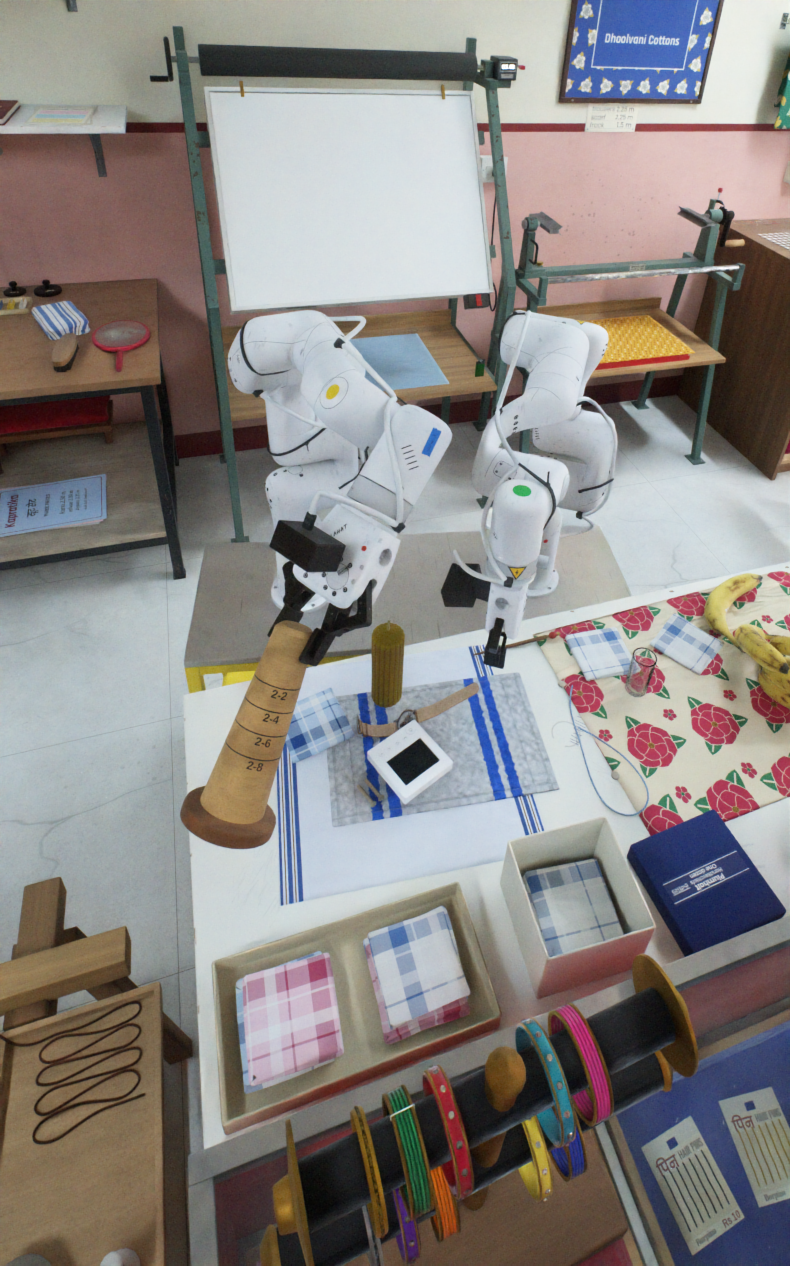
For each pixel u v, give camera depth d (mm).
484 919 943
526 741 1154
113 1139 883
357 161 2246
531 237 2626
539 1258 585
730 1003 915
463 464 3050
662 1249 752
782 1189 825
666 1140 853
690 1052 516
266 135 2162
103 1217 830
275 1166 697
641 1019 527
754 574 1455
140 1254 809
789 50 2883
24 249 2378
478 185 2369
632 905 907
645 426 3393
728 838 1023
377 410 905
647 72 2734
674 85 2795
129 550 2507
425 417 874
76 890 1625
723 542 2749
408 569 1648
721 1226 798
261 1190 719
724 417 3332
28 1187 845
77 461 2568
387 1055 819
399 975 865
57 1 2077
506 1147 553
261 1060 792
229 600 1537
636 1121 866
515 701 1214
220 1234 643
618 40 2637
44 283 2374
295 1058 795
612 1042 516
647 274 2653
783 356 2950
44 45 2120
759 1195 820
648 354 2873
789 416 2958
